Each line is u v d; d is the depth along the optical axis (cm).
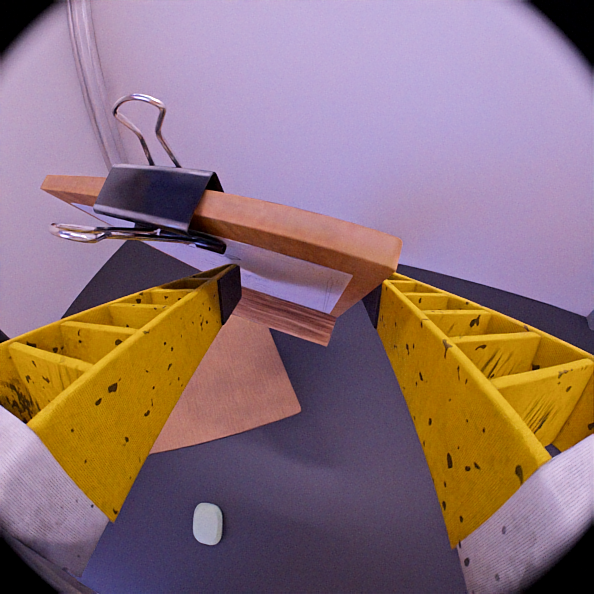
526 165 25.0
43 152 30.0
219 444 29.5
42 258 37.2
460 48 17.8
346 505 23.8
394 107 28.2
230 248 7.0
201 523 21.5
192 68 30.3
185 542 20.4
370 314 8.4
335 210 44.9
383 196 39.6
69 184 5.7
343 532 21.6
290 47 25.4
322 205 45.0
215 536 20.5
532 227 31.1
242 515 23.5
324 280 7.3
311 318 23.9
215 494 25.2
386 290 6.9
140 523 21.3
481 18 12.8
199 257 11.4
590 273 29.0
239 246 6.4
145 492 24.4
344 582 16.9
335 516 23.0
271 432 30.6
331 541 20.9
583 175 19.7
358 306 42.7
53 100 26.3
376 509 23.0
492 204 32.3
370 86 27.1
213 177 5.1
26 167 27.5
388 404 31.8
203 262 13.0
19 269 32.0
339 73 26.9
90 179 5.5
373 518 22.3
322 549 20.3
